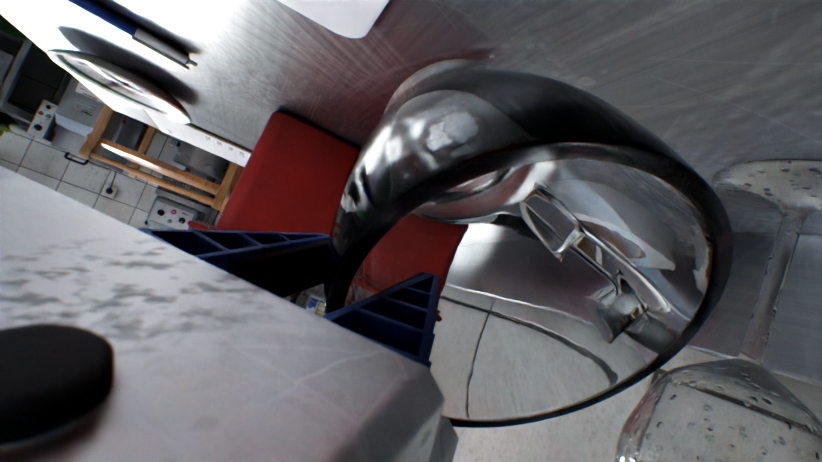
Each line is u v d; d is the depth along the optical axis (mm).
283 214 401
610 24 153
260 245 96
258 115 461
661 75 168
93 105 2663
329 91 317
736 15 131
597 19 153
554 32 167
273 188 398
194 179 1640
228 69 353
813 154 182
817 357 228
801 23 127
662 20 143
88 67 506
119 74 443
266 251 96
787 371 236
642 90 181
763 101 162
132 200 3395
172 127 739
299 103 370
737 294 272
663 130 204
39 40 506
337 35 233
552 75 195
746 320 262
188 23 293
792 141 178
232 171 1669
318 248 109
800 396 254
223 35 290
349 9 198
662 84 173
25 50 2588
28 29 476
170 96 489
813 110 158
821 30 127
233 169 1670
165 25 312
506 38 182
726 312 274
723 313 275
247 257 92
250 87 378
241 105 448
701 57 152
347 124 377
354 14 200
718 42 143
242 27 267
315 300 3735
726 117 178
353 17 203
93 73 519
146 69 450
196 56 352
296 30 245
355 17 202
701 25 139
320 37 242
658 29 147
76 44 460
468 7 172
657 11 140
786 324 244
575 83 194
